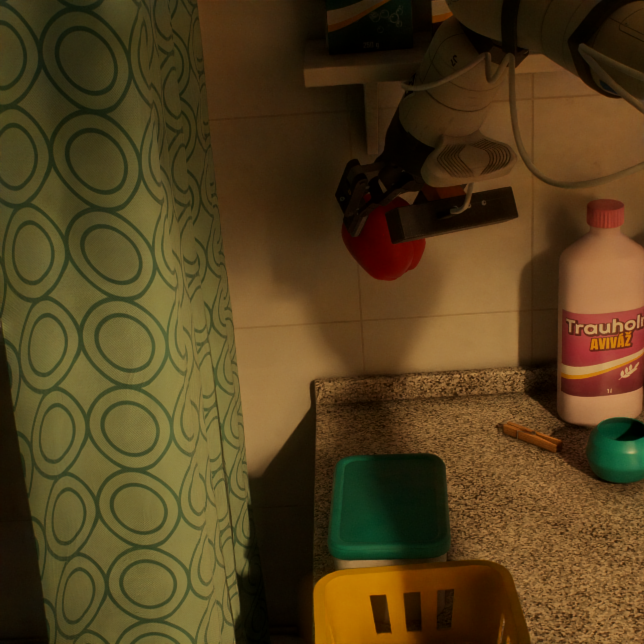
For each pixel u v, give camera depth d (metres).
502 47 0.880
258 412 1.413
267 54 1.235
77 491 0.774
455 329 1.366
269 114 1.262
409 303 1.353
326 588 0.947
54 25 0.664
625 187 1.294
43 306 0.723
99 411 0.759
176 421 0.763
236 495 1.161
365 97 1.157
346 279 1.341
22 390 0.708
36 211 0.705
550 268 1.334
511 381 1.376
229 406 1.125
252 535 1.289
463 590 0.963
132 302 0.725
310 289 1.346
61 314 0.733
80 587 0.792
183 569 0.802
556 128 1.266
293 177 1.291
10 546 1.495
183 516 0.788
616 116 1.260
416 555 0.973
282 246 1.324
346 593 0.961
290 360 1.384
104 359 0.745
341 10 1.124
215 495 1.011
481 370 1.378
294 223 1.313
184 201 0.915
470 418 1.335
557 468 1.224
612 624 0.989
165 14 0.864
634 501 1.157
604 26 0.782
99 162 0.688
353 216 1.138
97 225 0.707
